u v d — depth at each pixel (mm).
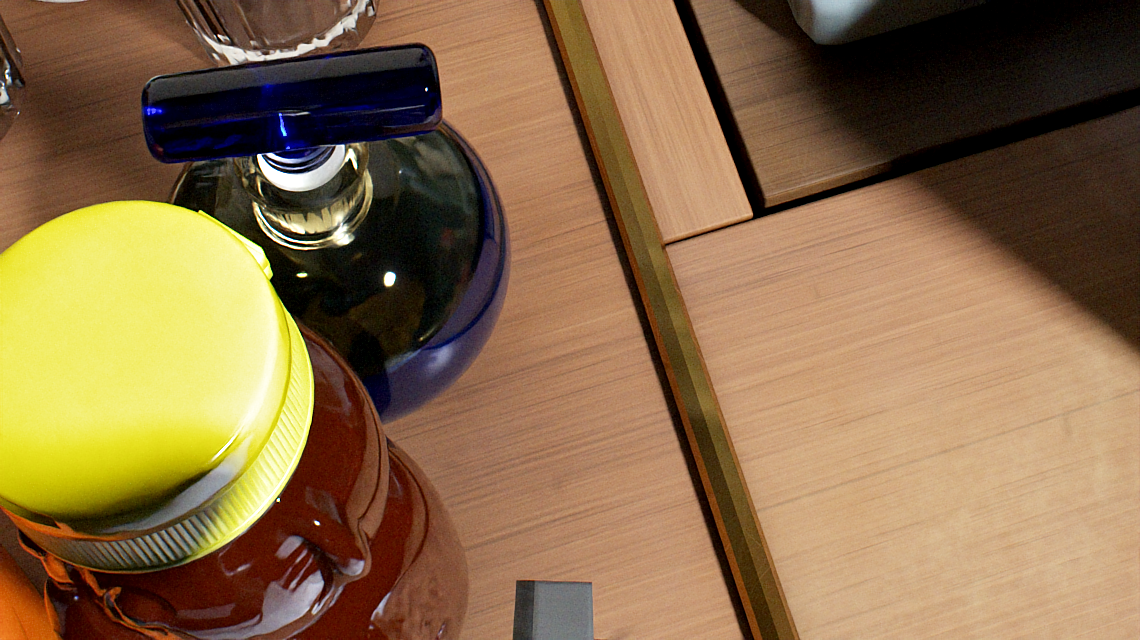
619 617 341
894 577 342
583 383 365
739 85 398
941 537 346
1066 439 355
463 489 355
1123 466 352
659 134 393
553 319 373
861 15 386
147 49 410
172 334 217
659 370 366
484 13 411
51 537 215
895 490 351
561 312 373
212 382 214
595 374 366
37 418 212
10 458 210
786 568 344
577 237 382
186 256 222
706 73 414
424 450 359
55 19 415
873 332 368
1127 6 406
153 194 391
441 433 361
